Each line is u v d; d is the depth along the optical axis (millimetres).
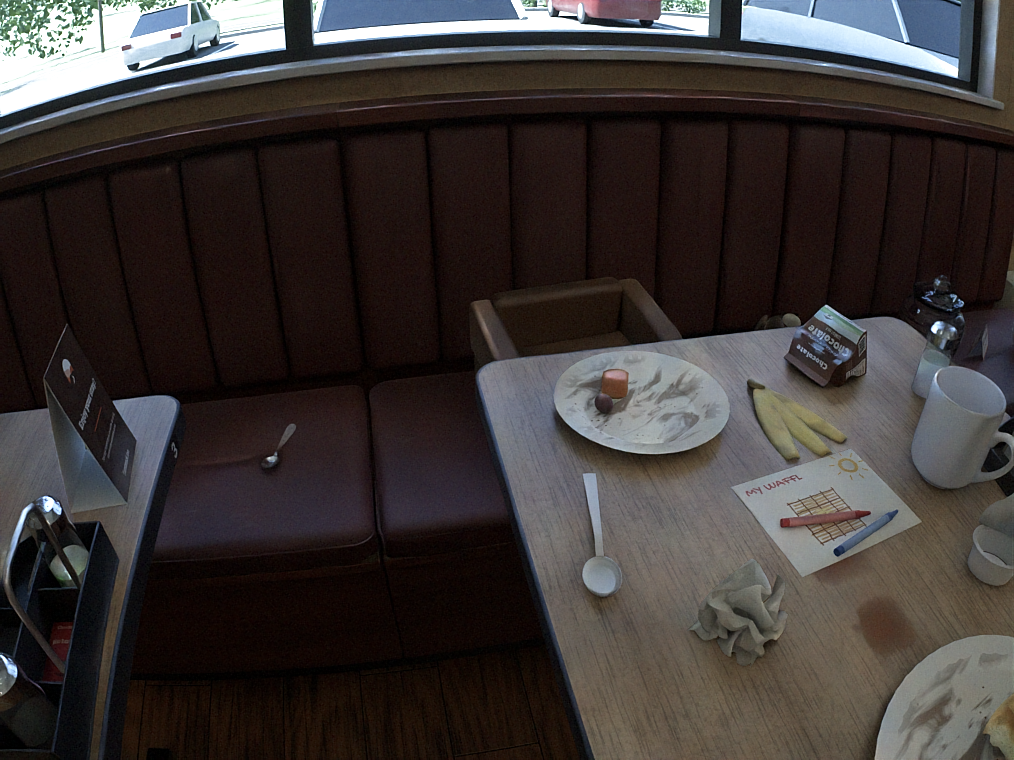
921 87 1257
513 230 1208
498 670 1219
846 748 355
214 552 886
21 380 1110
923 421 558
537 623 1148
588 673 430
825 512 549
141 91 1012
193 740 1034
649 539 536
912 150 1276
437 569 1024
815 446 623
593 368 731
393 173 1107
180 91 1004
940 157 1298
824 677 408
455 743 1081
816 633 443
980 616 426
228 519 930
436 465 1038
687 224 1254
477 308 1099
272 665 1084
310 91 1082
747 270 1323
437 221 1165
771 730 378
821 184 1270
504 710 1142
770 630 418
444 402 1180
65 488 530
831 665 416
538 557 523
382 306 1207
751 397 702
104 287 1077
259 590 979
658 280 1306
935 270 1431
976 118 1351
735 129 1193
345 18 4679
